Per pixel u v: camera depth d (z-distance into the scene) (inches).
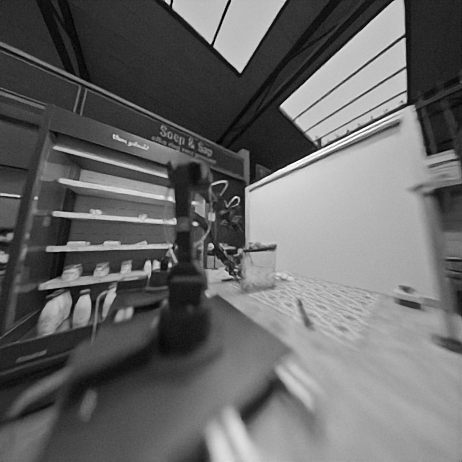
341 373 10.81
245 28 76.06
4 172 106.80
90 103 59.74
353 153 32.76
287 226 46.52
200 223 32.99
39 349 29.09
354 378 10.38
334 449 6.72
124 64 91.57
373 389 9.54
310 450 6.71
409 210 24.83
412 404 8.51
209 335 12.49
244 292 27.95
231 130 140.37
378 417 7.94
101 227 55.63
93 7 67.48
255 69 95.03
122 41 80.41
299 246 42.30
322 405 8.67
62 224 45.78
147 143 47.97
